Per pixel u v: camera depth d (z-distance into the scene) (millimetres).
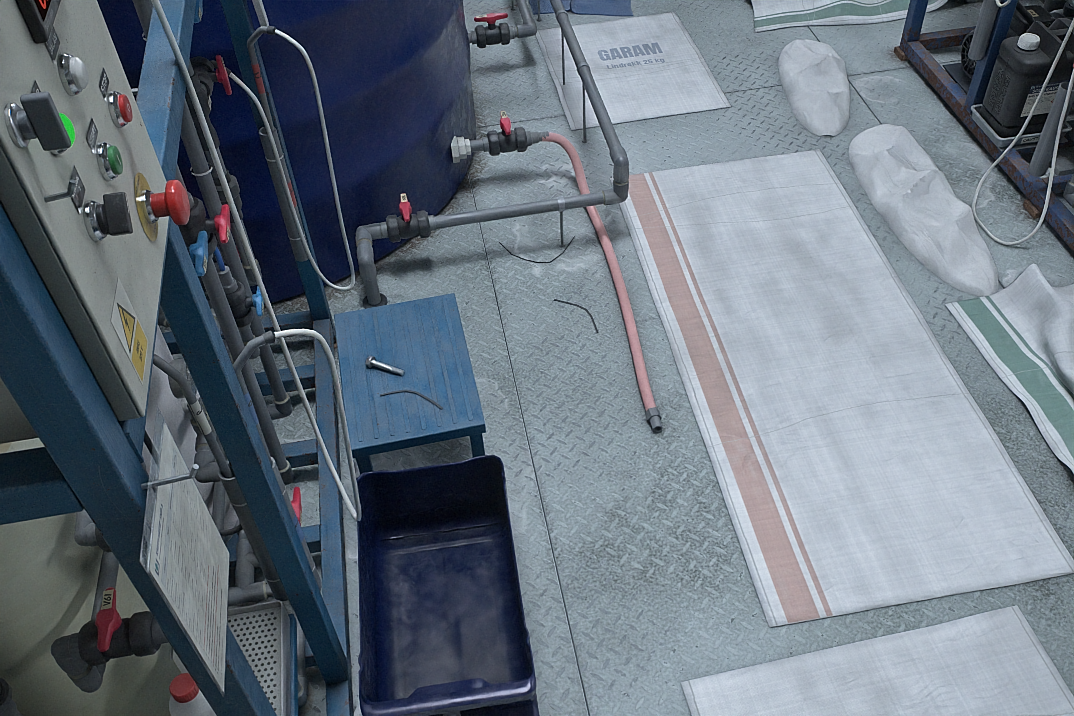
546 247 2634
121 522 792
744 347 2348
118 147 823
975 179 2752
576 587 1934
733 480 2087
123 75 872
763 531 1999
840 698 1756
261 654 1459
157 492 803
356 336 2078
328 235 2461
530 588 1937
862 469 2092
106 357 727
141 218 854
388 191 2515
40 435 709
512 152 2936
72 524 1241
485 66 3274
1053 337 2234
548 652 1844
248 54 1858
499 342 2400
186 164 2186
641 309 2457
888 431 2158
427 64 2453
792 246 2588
